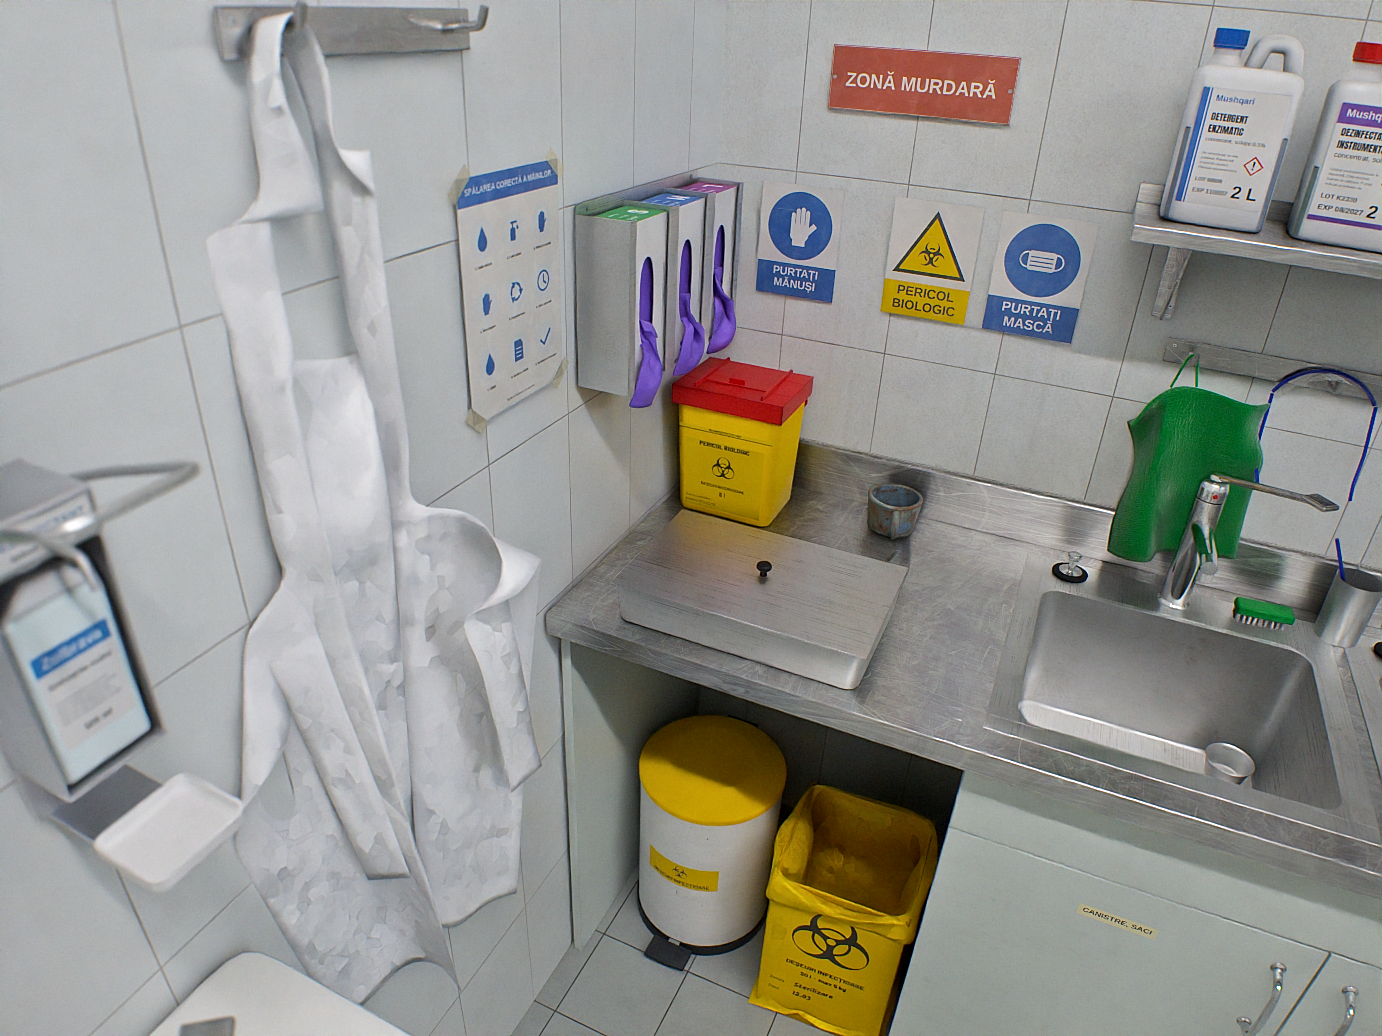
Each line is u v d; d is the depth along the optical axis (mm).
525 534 1324
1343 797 1120
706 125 1545
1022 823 1248
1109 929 1264
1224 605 1504
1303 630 1446
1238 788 1132
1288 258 1126
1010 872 1296
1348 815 1092
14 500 569
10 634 577
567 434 1367
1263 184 1151
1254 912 1149
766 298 1703
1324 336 1335
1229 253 1153
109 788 727
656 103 1366
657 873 1827
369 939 1163
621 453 1554
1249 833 1068
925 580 1544
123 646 662
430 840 1200
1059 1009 1374
